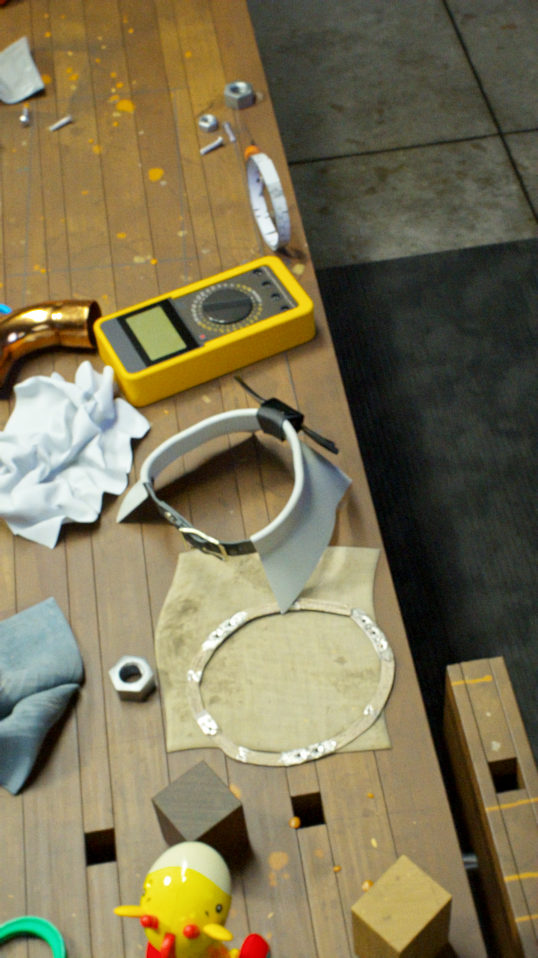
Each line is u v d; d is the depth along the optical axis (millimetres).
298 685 1028
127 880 936
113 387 1236
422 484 2290
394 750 990
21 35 1609
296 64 3092
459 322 2533
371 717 1005
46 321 1240
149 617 1074
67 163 1449
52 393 1205
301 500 1060
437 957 893
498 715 1005
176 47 1579
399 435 2362
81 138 1476
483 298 2572
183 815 897
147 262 1342
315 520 1081
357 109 2973
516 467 2305
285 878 932
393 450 2343
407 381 2445
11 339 1229
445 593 2147
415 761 984
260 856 943
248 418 1108
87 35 1604
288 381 1231
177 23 1611
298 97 3011
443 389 2428
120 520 1132
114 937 911
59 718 1020
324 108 2981
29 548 1123
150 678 1020
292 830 954
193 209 1391
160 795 907
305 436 1188
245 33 1591
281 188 1277
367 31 3164
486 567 2178
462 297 2576
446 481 2294
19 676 1009
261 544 1043
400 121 2939
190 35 1594
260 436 1190
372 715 1005
